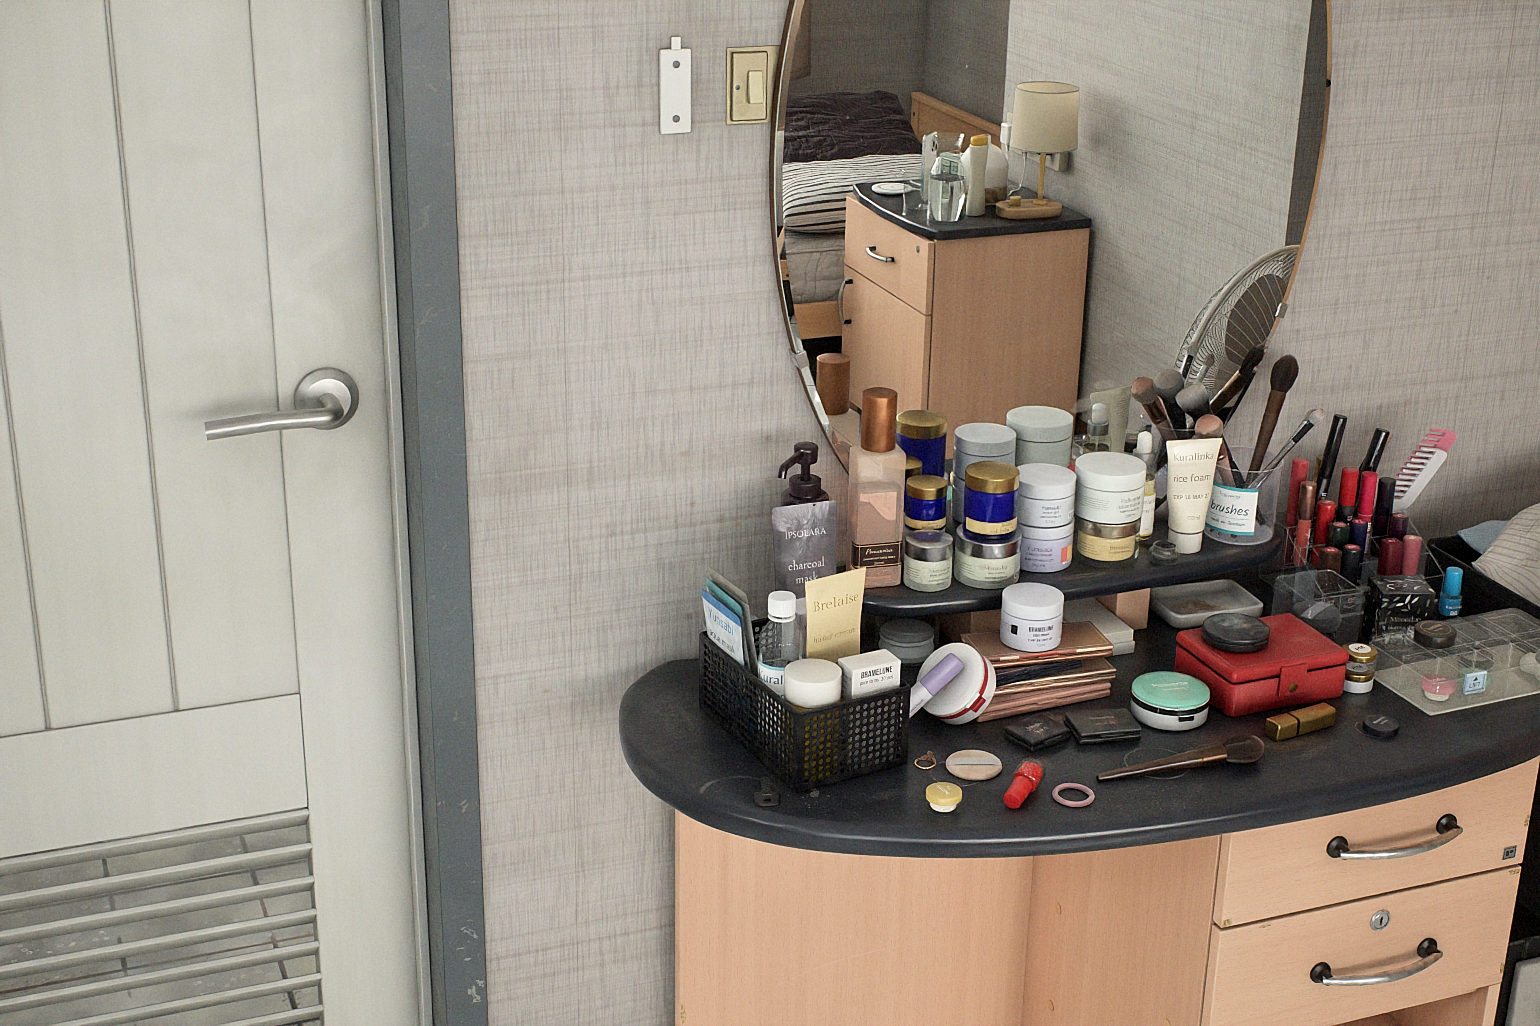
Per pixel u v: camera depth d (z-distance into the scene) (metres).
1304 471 2.307
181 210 1.943
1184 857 2.090
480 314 1.984
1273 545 2.270
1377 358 2.387
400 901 2.282
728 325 2.081
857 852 1.875
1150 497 2.237
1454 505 2.507
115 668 2.077
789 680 1.911
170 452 2.020
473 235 1.954
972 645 2.094
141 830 2.144
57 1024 2.189
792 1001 2.353
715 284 2.060
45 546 2.009
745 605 1.964
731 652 1.992
